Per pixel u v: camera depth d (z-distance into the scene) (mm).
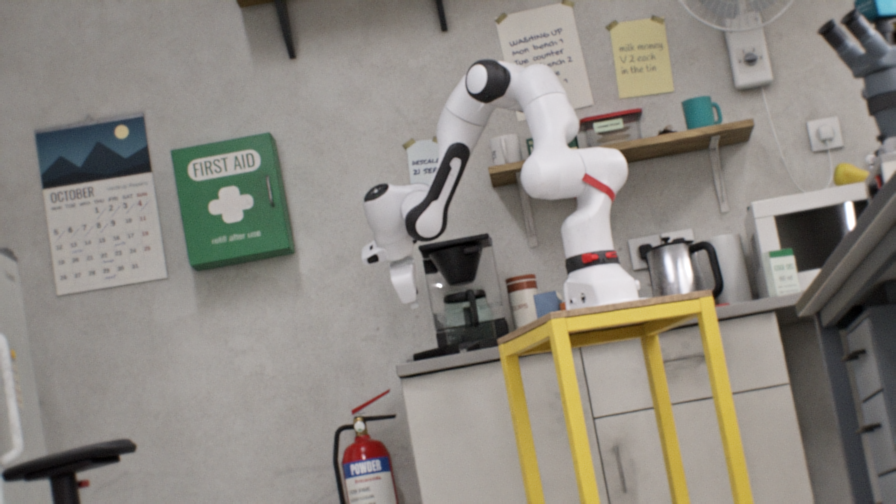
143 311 6824
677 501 5870
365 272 6806
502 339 5820
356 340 6781
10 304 6239
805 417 6689
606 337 5901
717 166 6788
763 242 6365
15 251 6865
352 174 6845
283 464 6746
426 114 6856
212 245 6713
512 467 6209
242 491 6742
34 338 6829
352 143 6856
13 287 6313
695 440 6194
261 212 6719
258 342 6795
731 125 6568
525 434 5800
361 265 6809
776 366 6208
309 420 6759
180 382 6791
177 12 6933
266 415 6767
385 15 6900
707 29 6847
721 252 6633
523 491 6199
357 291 6800
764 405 6197
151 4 6940
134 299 6829
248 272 6823
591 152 5760
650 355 5921
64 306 6837
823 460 6671
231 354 6794
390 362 6768
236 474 6749
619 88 6835
